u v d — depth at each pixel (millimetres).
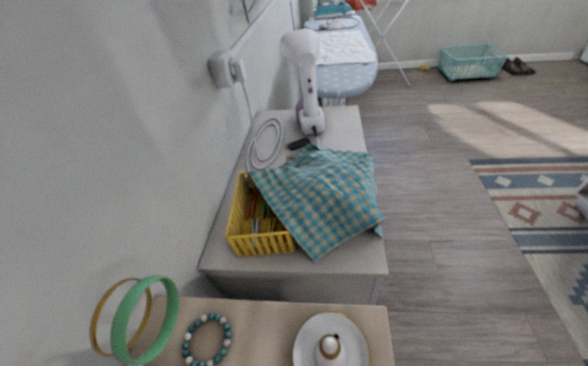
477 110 2247
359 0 2230
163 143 413
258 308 344
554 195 1497
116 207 318
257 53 973
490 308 1116
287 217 466
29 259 220
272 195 528
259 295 593
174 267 433
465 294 1173
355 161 666
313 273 467
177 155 451
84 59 277
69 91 260
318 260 480
